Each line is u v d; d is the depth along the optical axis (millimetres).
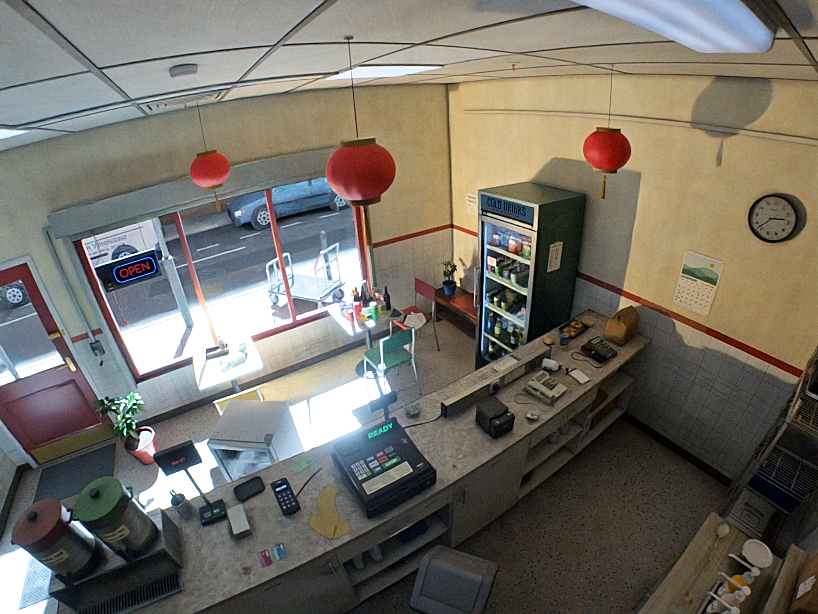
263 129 3130
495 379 2417
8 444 2695
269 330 4016
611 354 2641
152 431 3119
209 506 1705
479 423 2207
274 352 4083
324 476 1941
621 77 2308
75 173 2397
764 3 564
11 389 2595
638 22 663
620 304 2999
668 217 2398
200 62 1152
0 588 1861
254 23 824
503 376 2453
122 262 2779
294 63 1572
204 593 1334
